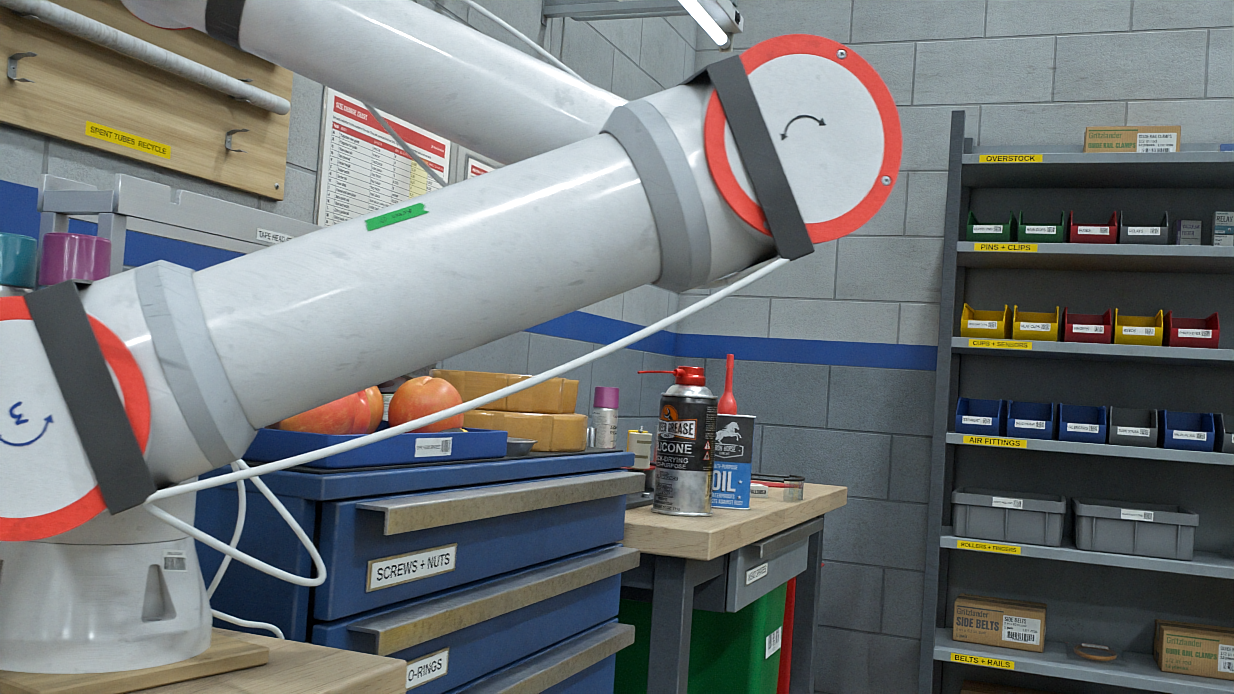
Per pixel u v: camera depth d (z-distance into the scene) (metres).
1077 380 3.320
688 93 0.650
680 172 0.622
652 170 0.625
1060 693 3.272
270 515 0.966
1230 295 3.192
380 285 0.597
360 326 0.596
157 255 1.603
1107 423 3.285
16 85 1.362
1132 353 2.952
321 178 1.940
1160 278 3.258
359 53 0.746
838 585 3.556
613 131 0.649
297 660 0.773
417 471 1.086
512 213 0.616
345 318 0.593
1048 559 3.321
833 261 3.619
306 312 0.589
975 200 3.451
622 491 1.508
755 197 0.628
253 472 0.556
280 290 0.589
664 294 3.656
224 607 0.977
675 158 0.623
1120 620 3.244
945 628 3.387
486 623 1.235
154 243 1.597
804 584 2.712
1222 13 3.263
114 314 0.567
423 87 0.756
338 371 0.604
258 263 0.601
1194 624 3.104
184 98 1.620
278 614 0.957
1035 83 3.433
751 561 2.034
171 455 0.578
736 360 3.714
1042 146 3.391
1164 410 2.994
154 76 1.566
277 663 0.762
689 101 0.643
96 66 1.472
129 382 0.556
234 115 1.719
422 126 0.785
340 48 0.744
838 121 0.640
